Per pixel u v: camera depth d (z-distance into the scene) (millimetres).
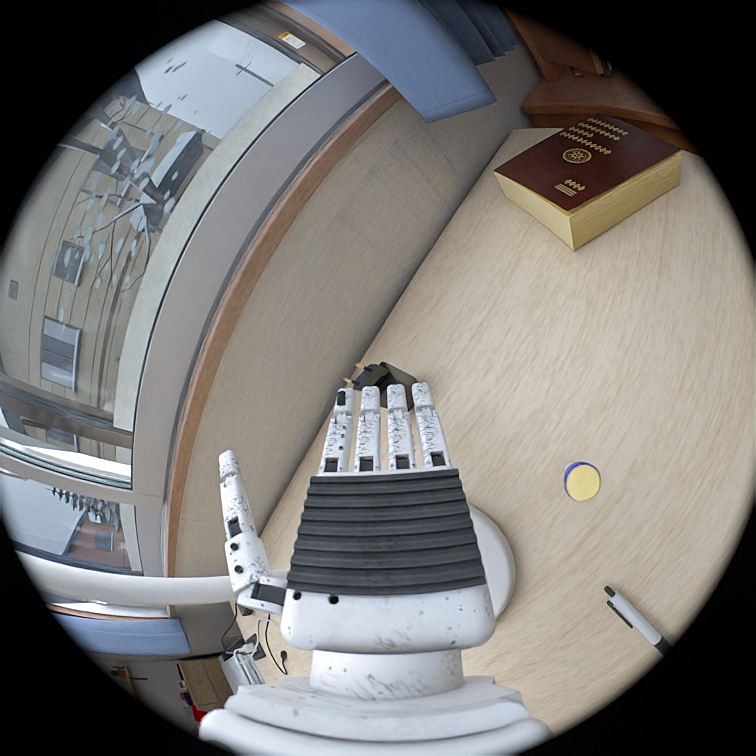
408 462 133
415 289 322
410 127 213
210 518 353
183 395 267
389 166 236
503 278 237
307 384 342
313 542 84
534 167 178
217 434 294
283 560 364
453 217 308
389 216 276
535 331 203
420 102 113
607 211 136
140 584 60
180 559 353
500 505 185
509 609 141
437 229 324
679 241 95
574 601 109
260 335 269
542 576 137
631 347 137
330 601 67
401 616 59
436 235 329
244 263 208
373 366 225
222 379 266
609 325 154
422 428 152
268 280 242
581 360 168
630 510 109
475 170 295
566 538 138
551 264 201
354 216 254
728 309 59
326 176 210
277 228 201
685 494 77
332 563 76
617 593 84
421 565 73
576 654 79
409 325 313
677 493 82
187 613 475
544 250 208
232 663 381
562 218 160
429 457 132
